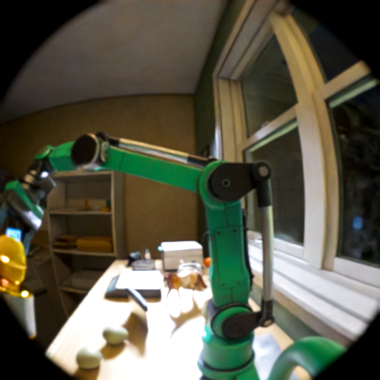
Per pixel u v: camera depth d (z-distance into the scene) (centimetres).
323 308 28.2
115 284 75.9
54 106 174.6
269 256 21.6
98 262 180.3
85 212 144.8
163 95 196.4
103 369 27.7
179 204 196.4
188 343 42.2
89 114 183.7
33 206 21.9
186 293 78.9
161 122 195.5
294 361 8.2
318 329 28.9
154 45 114.1
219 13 80.8
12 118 158.7
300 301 35.0
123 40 101.7
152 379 26.8
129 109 190.7
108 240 158.2
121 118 189.3
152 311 62.1
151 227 191.8
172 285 66.3
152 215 192.2
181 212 196.5
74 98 171.4
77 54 102.0
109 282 85.5
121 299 69.2
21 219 19.8
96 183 182.5
